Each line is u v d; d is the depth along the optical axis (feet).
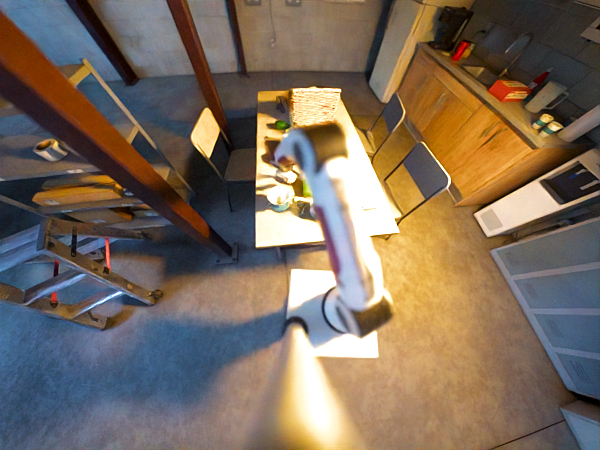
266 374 3.752
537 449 3.243
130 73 9.438
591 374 3.378
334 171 0.975
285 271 4.884
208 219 5.500
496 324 4.436
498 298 4.772
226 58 9.734
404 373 3.868
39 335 3.718
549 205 4.070
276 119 4.179
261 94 4.734
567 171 3.880
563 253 3.762
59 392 3.278
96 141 1.397
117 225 4.878
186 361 3.756
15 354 3.500
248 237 5.293
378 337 4.214
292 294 1.939
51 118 1.156
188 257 4.897
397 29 7.228
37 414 3.077
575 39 3.874
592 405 3.423
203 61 3.793
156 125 7.659
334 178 0.961
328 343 1.730
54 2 6.600
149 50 8.758
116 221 4.799
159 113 8.120
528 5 4.578
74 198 3.662
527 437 3.337
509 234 5.852
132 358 3.690
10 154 2.909
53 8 6.737
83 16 6.749
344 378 3.788
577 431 3.304
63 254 2.588
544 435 3.353
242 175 4.459
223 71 10.307
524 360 4.043
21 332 3.709
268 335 4.127
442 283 4.920
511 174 4.660
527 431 3.385
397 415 3.494
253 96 9.112
